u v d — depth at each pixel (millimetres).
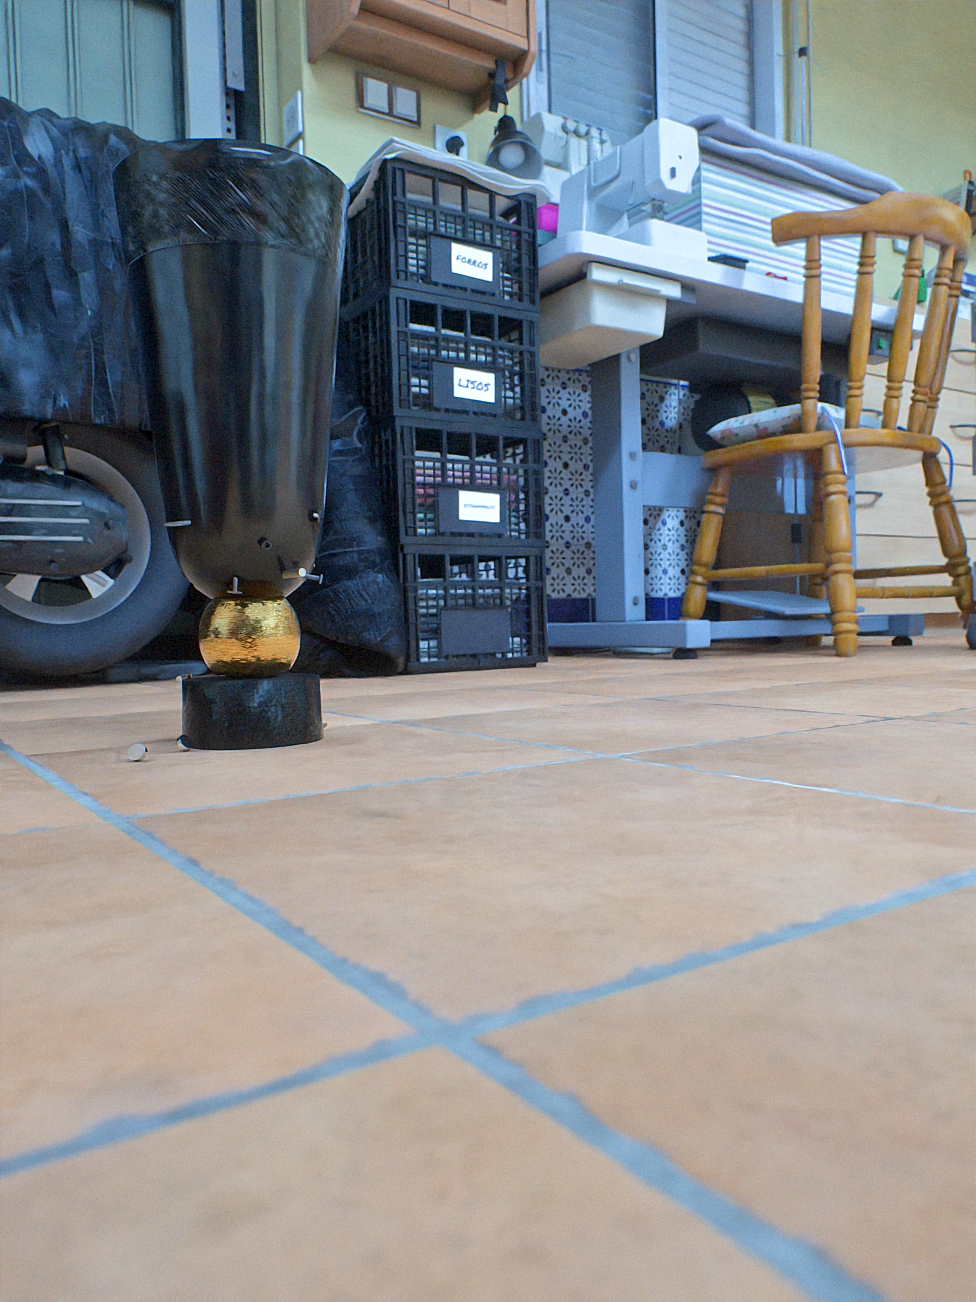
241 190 676
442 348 1717
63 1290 135
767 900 308
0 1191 159
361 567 1558
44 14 1964
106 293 1359
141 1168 165
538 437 1764
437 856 378
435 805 481
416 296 1624
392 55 2104
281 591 750
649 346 2225
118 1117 184
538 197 1766
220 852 394
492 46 2081
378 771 595
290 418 713
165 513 736
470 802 487
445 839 406
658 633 1959
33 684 1665
